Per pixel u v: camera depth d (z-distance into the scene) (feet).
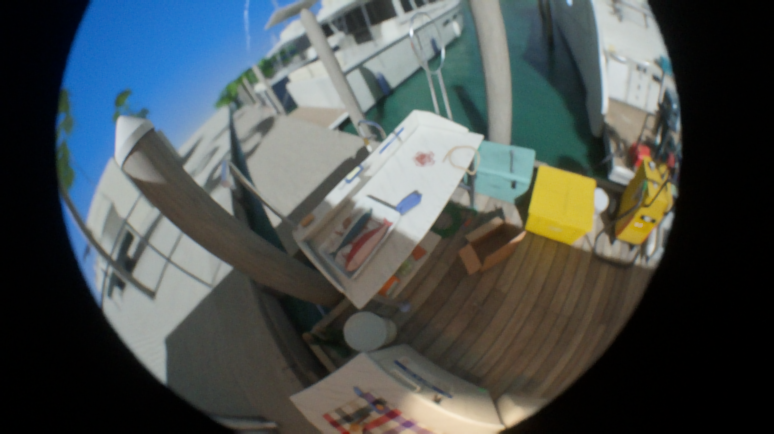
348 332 3.132
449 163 3.790
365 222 3.527
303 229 3.348
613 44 3.192
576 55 8.769
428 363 2.321
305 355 3.800
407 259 4.294
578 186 3.067
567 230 2.815
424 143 4.578
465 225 5.224
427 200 3.365
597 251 2.091
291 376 2.491
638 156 1.866
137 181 1.453
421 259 4.147
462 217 5.568
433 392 1.087
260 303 5.121
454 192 6.418
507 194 4.939
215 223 2.549
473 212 5.511
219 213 2.735
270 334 3.835
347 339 2.976
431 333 3.248
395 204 3.596
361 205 3.822
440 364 2.414
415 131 5.083
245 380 2.211
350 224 3.509
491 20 4.076
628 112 3.239
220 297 5.836
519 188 4.449
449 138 4.339
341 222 3.554
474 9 4.206
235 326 4.470
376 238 3.044
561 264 2.756
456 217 5.583
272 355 3.418
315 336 3.281
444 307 3.704
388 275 2.570
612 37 3.017
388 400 0.959
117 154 1.112
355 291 2.525
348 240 3.289
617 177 2.937
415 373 1.669
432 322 3.493
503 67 4.858
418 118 5.086
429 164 4.009
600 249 2.039
